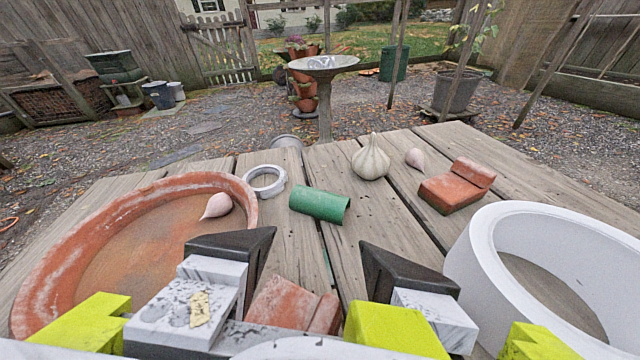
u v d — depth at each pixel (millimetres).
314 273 161
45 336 55
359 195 226
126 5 3040
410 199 217
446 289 77
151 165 1845
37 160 2086
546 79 1642
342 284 153
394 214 202
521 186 220
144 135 2408
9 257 1165
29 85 2619
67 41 2672
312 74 1273
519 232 147
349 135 2065
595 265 126
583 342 83
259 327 60
